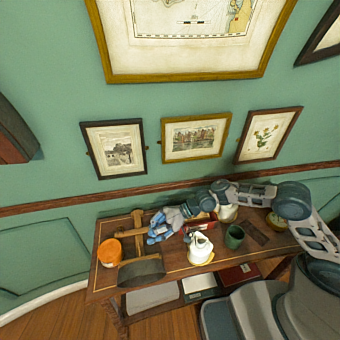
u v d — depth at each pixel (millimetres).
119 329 1028
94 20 440
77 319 1272
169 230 719
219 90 625
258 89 655
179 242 808
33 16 448
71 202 794
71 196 794
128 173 759
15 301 1237
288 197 534
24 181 697
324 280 642
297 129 823
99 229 849
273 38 546
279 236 843
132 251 775
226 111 684
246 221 889
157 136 689
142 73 531
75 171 714
